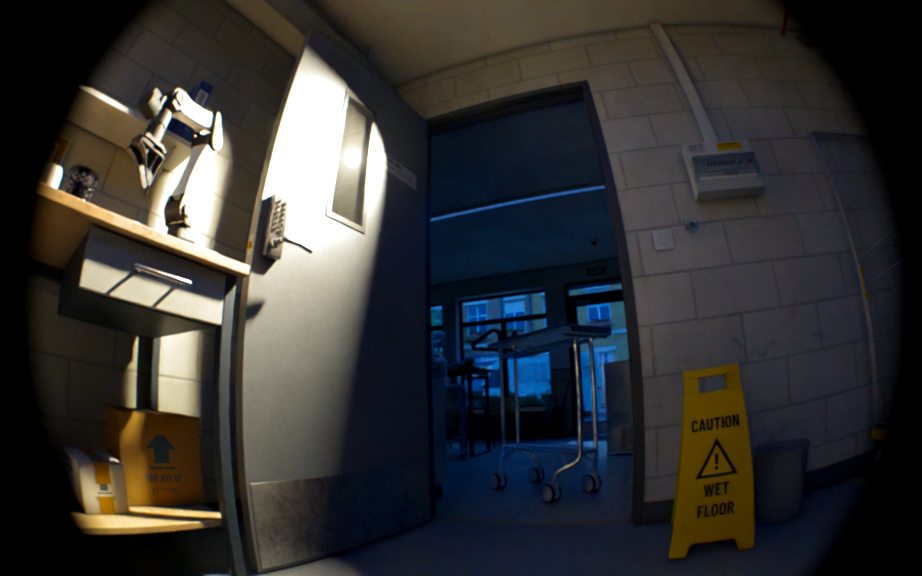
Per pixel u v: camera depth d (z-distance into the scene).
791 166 1.303
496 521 1.633
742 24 1.469
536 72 1.942
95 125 0.807
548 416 5.826
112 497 0.576
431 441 1.837
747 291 1.336
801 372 1.167
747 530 0.829
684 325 1.427
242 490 0.938
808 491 1.023
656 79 1.656
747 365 1.284
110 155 0.940
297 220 1.263
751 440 1.210
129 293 0.653
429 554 1.220
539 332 2.153
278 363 1.127
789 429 1.142
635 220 1.588
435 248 5.448
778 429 1.166
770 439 1.173
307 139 1.324
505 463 3.468
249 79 1.620
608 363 3.501
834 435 1.027
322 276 1.342
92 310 0.695
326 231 1.381
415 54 2.067
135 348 1.065
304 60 1.308
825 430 1.056
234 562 0.762
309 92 1.336
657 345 1.457
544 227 4.862
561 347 2.302
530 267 6.305
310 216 1.318
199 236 1.394
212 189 1.458
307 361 1.231
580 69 1.839
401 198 1.822
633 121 1.669
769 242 1.320
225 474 0.832
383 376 1.551
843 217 1.124
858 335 1.051
